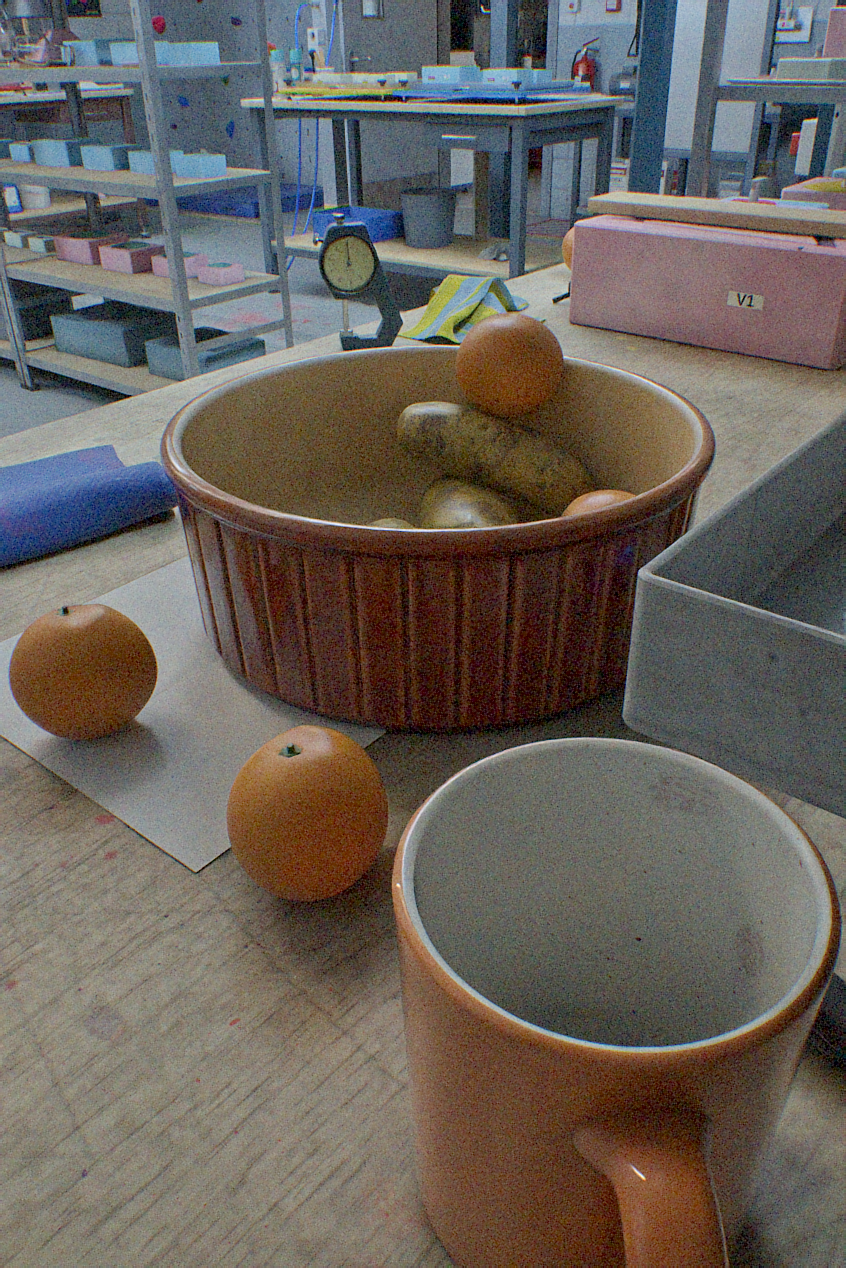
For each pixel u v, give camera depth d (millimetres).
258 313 4692
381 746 360
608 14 6162
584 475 469
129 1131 234
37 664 336
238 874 306
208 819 327
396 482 530
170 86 8645
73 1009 264
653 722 150
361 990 268
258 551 341
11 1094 242
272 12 7601
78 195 6648
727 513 159
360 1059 249
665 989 232
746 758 141
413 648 338
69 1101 241
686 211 823
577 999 247
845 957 274
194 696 388
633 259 815
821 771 134
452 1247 201
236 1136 232
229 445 455
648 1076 143
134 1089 243
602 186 4386
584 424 485
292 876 271
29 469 589
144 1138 232
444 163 7542
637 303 829
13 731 370
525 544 315
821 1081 241
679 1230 132
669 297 807
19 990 269
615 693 386
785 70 1377
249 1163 226
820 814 324
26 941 284
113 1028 258
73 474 581
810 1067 245
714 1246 131
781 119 5245
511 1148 163
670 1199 134
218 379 756
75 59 3063
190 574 477
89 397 3621
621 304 839
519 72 3818
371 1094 241
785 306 747
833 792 134
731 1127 157
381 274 791
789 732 135
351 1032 256
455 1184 184
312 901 296
